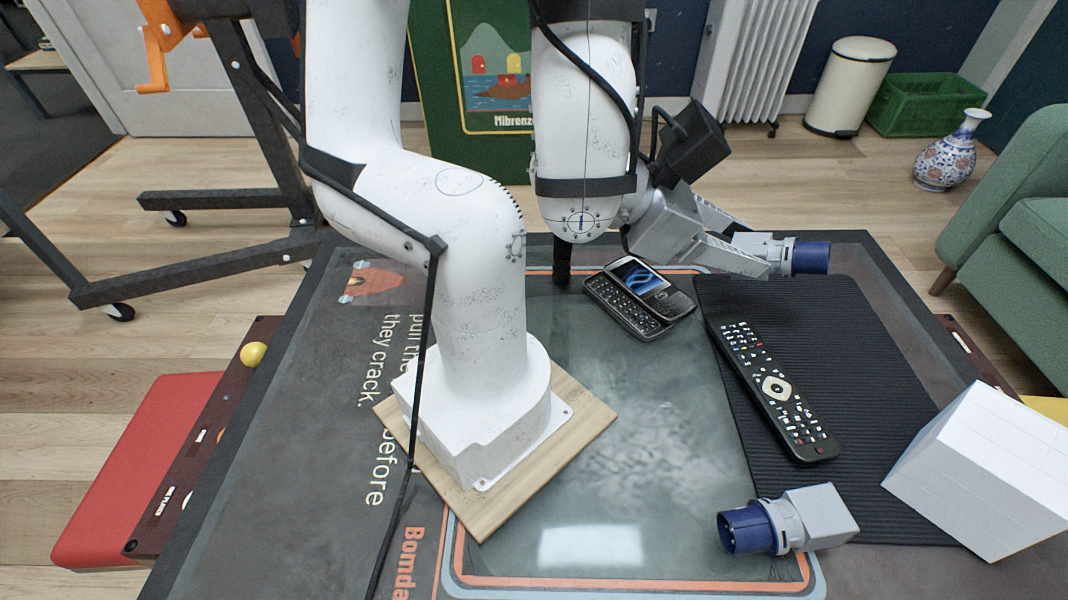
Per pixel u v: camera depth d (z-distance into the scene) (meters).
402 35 0.348
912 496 0.430
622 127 0.361
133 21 2.088
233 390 0.628
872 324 0.592
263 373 0.577
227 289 1.640
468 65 1.698
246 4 1.190
